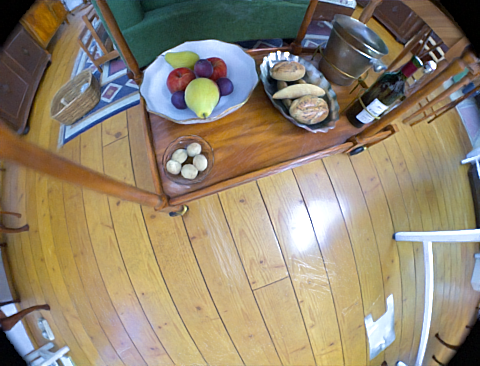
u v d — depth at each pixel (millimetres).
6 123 423
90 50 769
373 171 687
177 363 487
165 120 435
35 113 669
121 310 522
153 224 601
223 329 538
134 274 560
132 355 473
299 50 490
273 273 590
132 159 641
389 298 572
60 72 741
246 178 392
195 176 388
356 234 629
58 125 656
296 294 577
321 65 488
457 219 681
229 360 506
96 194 606
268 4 405
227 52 386
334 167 676
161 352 494
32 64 534
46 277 500
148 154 391
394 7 753
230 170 418
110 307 519
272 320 553
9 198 546
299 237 618
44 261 516
